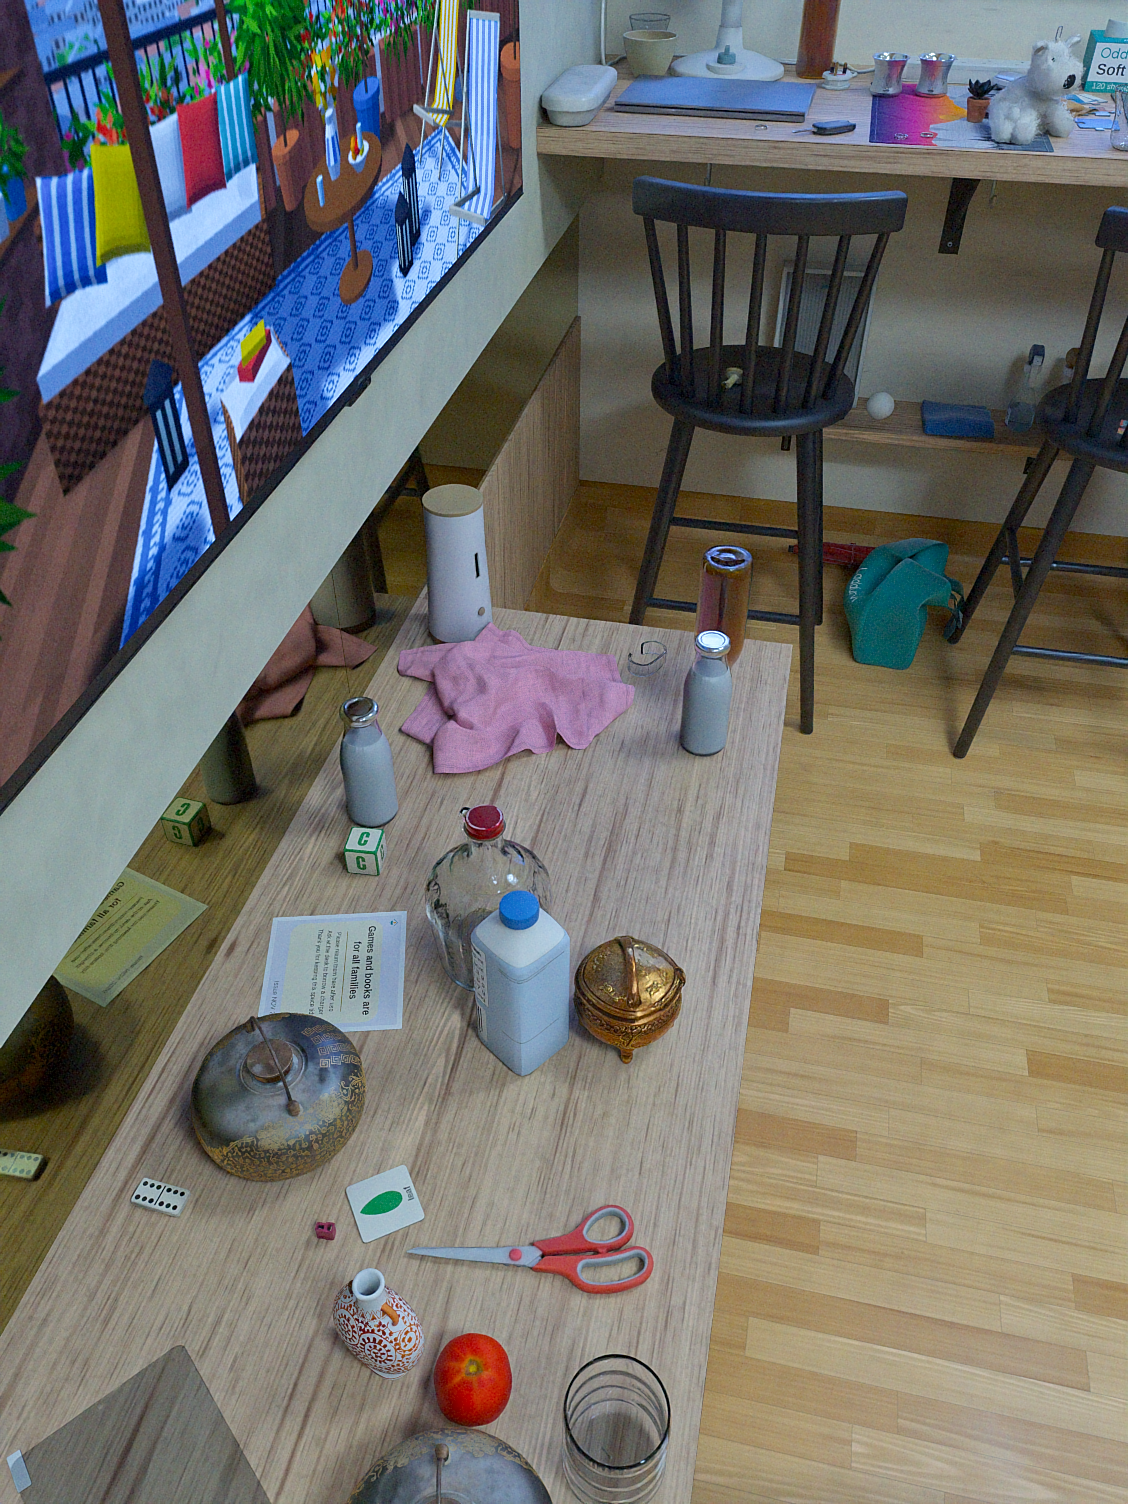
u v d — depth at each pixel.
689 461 2.890
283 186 0.925
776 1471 1.371
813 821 2.200
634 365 2.765
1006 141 1.827
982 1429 1.405
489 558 2.190
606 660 1.668
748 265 2.563
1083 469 2.012
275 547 1.158
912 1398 1.432
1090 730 2.402
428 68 1.204
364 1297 0.881
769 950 1.965
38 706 0.707
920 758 2.337
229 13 0.810
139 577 0.798
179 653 1.000
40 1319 0.983
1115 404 2.110
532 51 1.823
